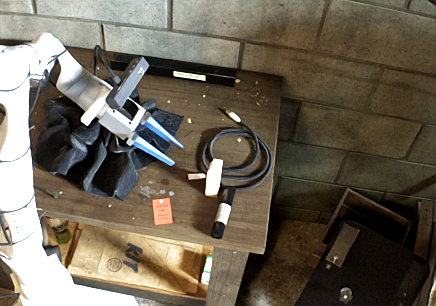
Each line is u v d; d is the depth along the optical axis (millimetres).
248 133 1408
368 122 1648
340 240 1754
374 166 1823
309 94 1593
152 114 1400
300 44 1442
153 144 1316
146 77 1508
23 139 872
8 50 773
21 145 873
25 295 1296
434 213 1899
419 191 1900
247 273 2039
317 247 1828
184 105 1456
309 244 2125
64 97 1443
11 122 817
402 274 1693
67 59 1087
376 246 1722
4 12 1498
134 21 1463
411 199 1948
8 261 1127
